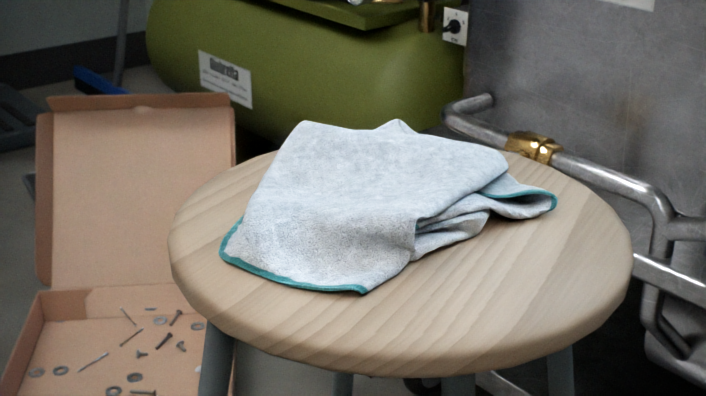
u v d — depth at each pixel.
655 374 1.210
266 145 2.260
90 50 2.875
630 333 1.299
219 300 0.519
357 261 0.542
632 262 0.572
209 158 1.717
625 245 0.583
